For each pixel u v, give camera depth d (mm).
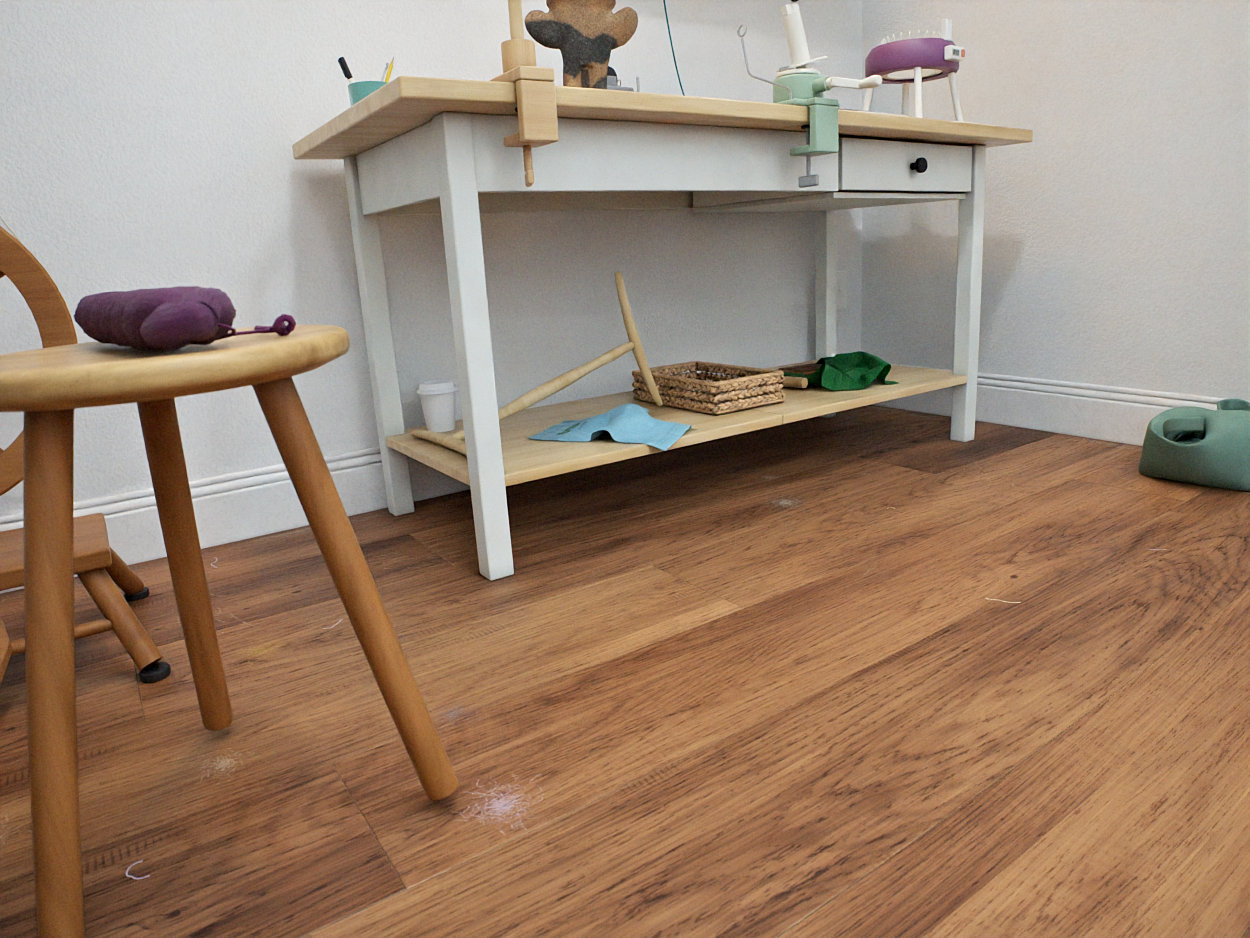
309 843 721
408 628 1152
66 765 578
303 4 1476
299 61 1492
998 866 648
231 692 995
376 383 1606
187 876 682
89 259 1358
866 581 1226
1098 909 596
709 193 1909
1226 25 1588
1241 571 1171
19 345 1321
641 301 2041
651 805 753
